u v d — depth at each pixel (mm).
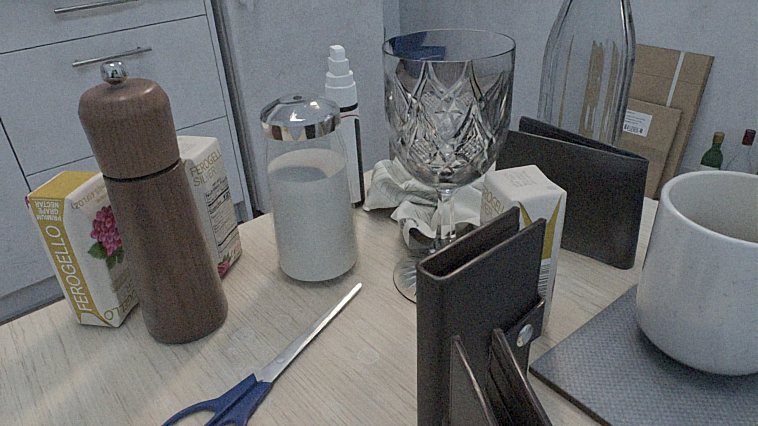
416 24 2684
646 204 476
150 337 362
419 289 220
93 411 310
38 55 1296
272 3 1602
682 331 284
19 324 379
